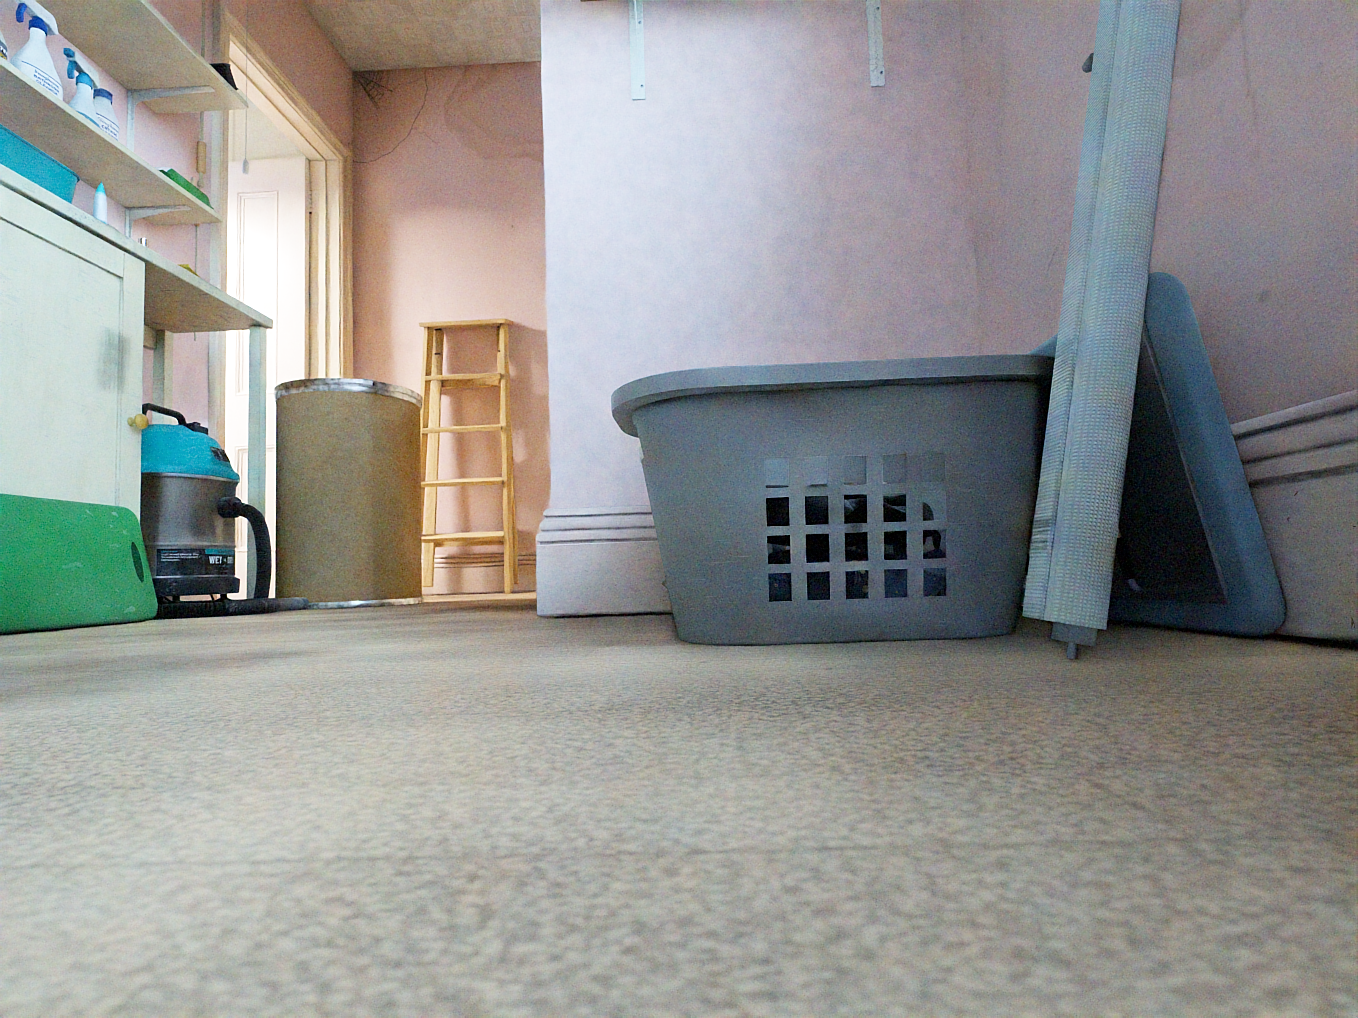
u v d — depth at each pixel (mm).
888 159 1269
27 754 323
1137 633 664
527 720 361
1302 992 117
